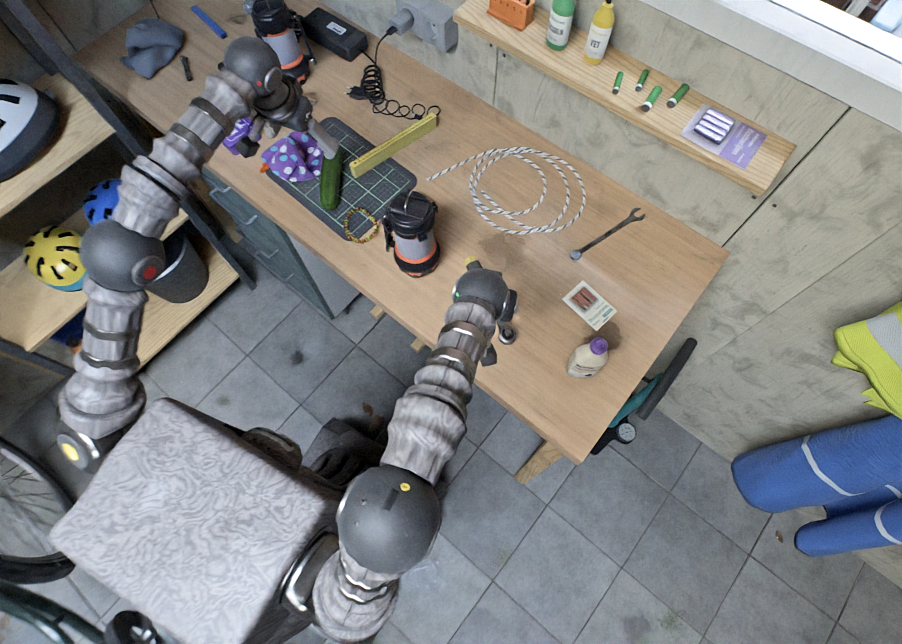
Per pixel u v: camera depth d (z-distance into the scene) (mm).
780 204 871
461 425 476
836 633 1531
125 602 1595
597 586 1590
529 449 1752
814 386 1155
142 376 1874
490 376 936
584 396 919
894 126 666
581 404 914
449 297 997
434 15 1034
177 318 1805
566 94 1009
